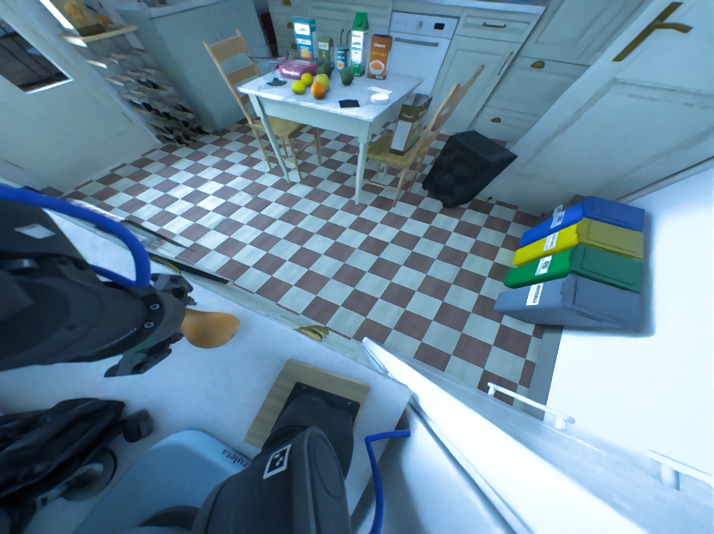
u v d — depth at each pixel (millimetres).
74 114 1529
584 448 318
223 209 1600
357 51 983
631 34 741
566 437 376
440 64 1676
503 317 1179
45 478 187
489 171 1201
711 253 748
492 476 136
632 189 1177
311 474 116
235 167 1852
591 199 1067
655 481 305
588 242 933
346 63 1060
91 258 368
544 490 110
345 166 1854
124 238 98
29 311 77
